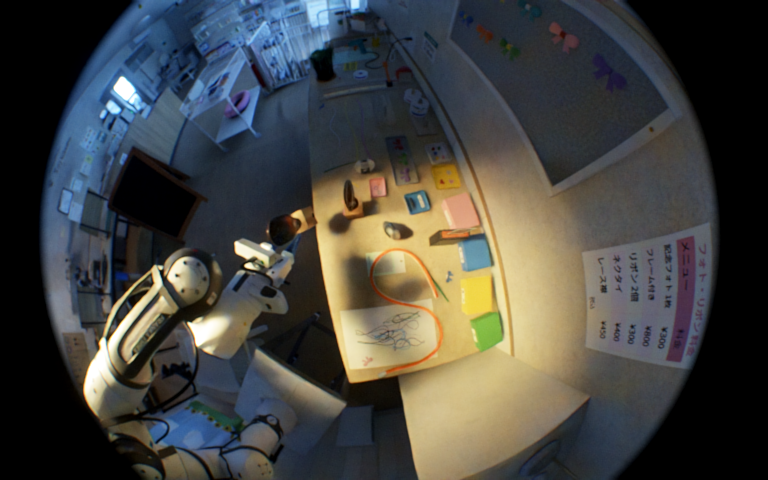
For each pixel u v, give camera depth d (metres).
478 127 0.492
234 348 0.240
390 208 0.649
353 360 0.551
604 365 0.137
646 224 0.089
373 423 0.962
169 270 0.152
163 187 0.998
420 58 0.659
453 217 0.590
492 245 0.578
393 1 0.575
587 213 0.215
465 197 0.604
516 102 0.300
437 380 0.505
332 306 0.587
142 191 0.799
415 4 0.436
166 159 1.495
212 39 1.654
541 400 0.230
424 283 0.602
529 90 0.247
